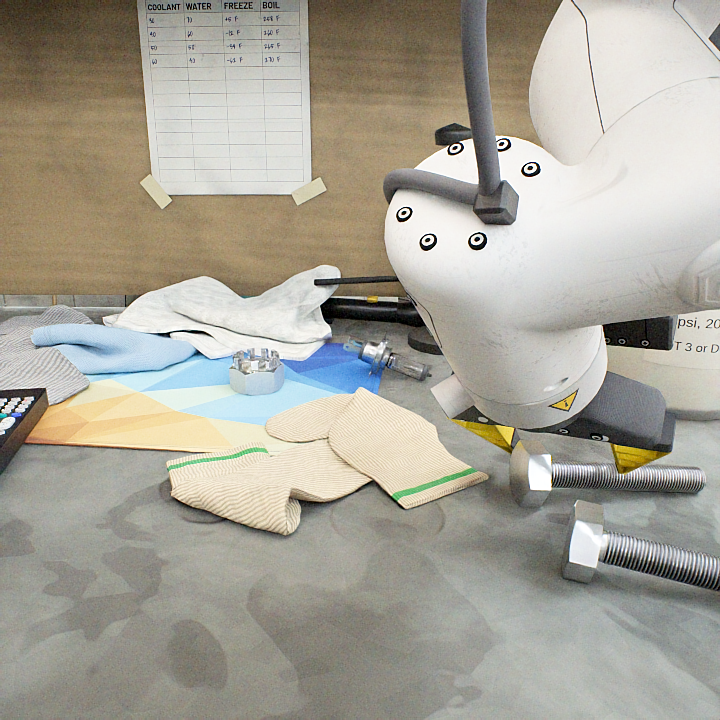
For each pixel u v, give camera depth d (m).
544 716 0.275
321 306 0.851
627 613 0.335
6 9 0.828
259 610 0.339
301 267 0.919
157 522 0.417
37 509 0.431
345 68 0.836
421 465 0.483
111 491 0.454
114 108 0.862
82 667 0.301
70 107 0.864
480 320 0.248
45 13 0.828
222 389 0.635
